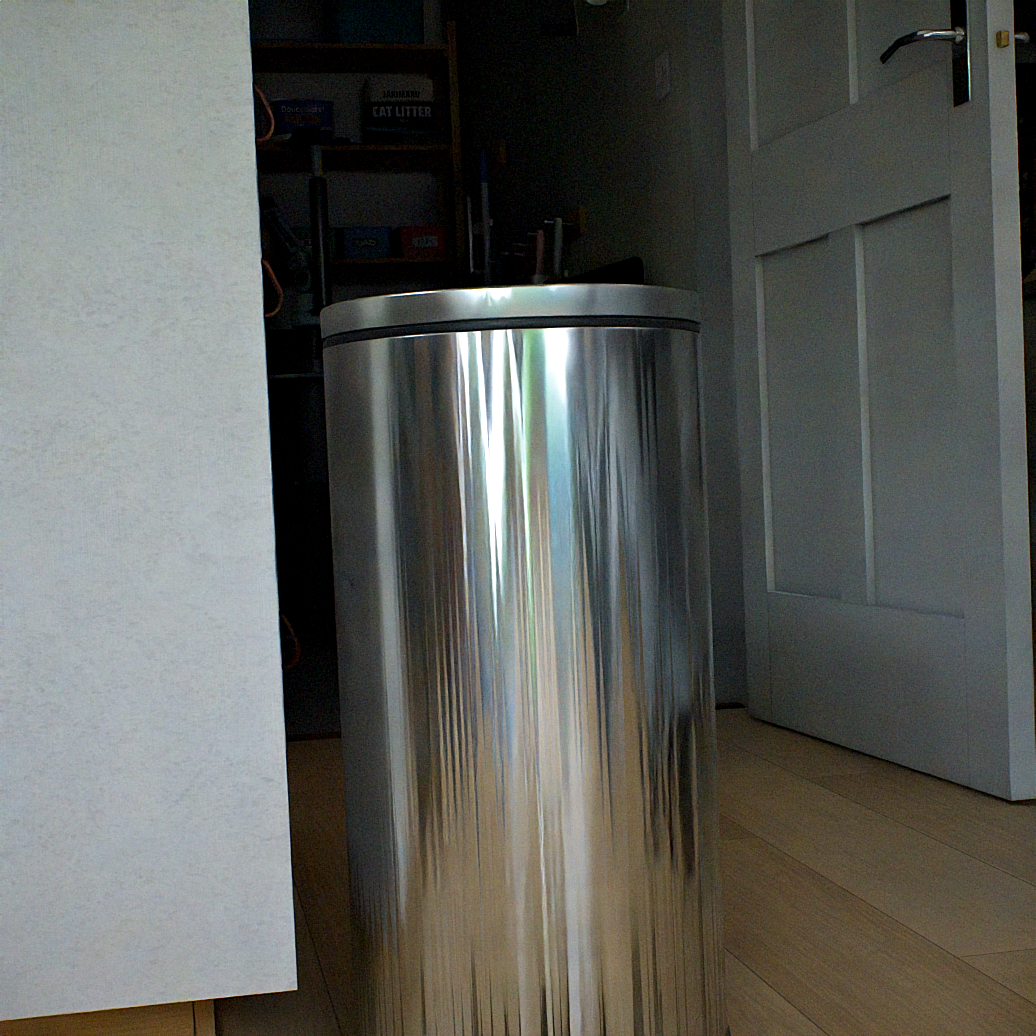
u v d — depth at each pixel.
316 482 5.149
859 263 2.595
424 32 6.176
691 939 1.293
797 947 1.653
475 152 5.311
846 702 2.703
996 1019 1.421
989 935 1.666
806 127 2.730
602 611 1.238
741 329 3.024
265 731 1.273
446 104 6.178
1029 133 5.610
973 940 1.651
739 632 3.254
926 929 1.696
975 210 2.256
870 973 1.561
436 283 6.217
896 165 2.455
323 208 5.048
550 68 4.546
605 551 1.238
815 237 2.727
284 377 5.011
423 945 1.262
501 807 1.234
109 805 1.251
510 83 5.061
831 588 2.764
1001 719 2.262
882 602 2.598
